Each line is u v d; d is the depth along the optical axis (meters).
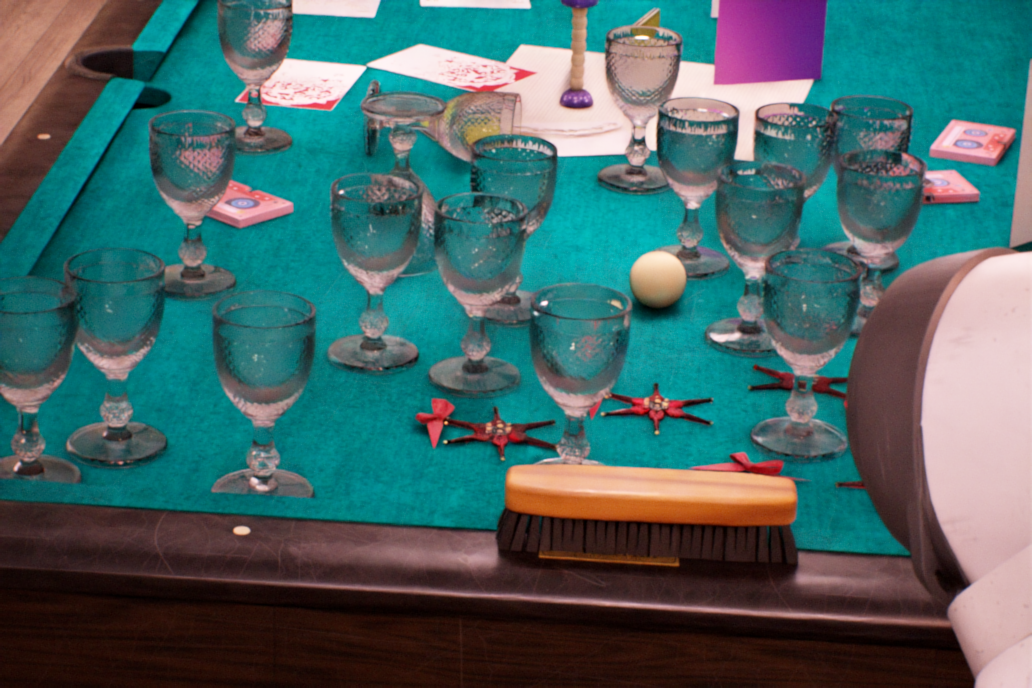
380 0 3.839
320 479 2.404
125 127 3.278
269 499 2.270
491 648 2.196
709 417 2.561
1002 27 3.840
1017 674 0.883
